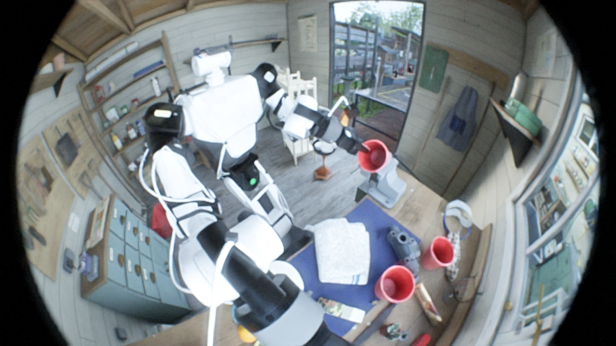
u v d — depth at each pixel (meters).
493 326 0.105
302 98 0.443
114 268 0.393
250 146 0.591
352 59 3.706
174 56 1.295
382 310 0.373
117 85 0.905
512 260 0.201
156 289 0.665
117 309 0.337
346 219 0.618
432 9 0.638
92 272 0.234
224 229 0.138
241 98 0.455
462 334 0.188
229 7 1.294
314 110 0.420
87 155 0.599
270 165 2.213
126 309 0.400
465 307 0.264
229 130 0.469
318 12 1.482
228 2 1.207
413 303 0.368
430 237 0.529
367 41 3.504
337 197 1.804
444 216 0.549
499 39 0.337
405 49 3.865
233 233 0.130
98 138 0.817
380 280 0.370
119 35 0.526
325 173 1.978
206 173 2.149
